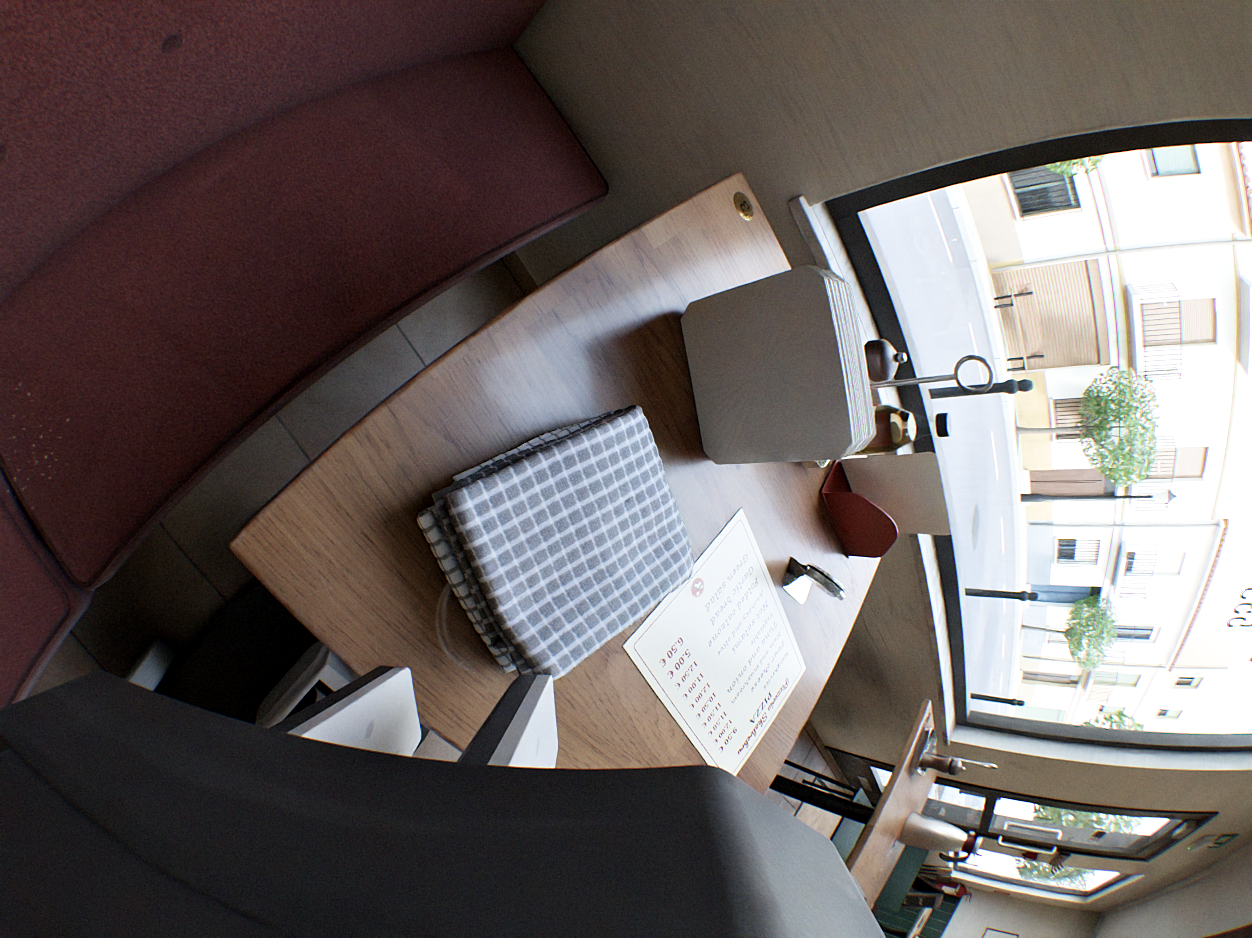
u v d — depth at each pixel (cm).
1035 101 35.6
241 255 44.1
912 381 51.8
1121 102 26.4
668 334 47.7
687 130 71.4
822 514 67.0
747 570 54.9
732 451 47.3
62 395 29.6
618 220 94.3
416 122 57.5
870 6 40.1
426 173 59.4
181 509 69.6
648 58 64.3
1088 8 20.4
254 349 46.2
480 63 63.4
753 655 55.9
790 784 146.9
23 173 14.3
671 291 48.2
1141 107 24.5
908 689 143.9
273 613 68.3
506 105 67.1
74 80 12.7
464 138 62.8
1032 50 30.8
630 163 82.6
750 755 56.4
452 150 61.7
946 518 62.4
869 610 129.8
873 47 44.7
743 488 54.7
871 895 109.5
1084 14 21.5
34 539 27.0
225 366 44.0
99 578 32.8
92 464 32.7
